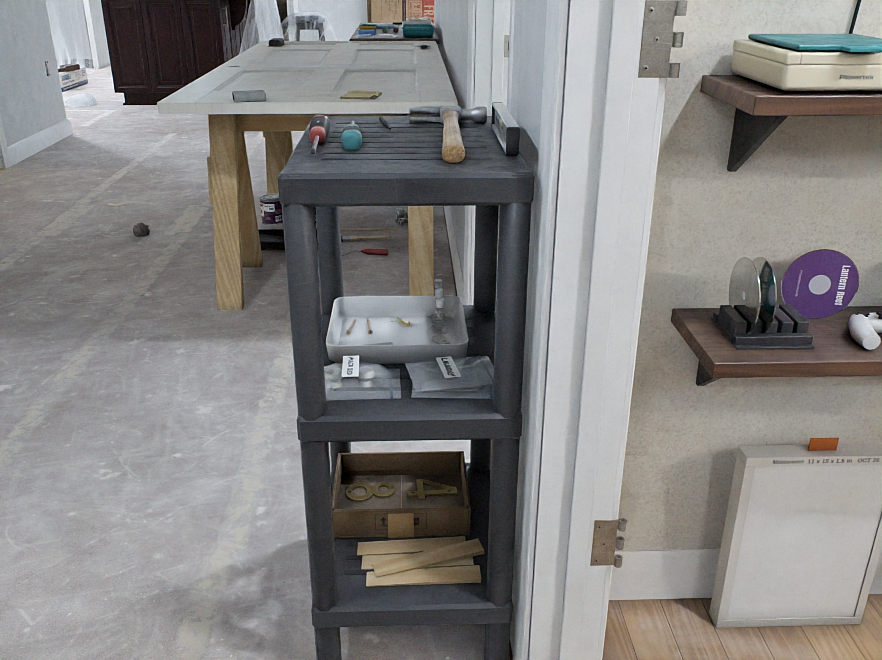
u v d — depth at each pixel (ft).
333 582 4.513
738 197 4.359
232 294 9.755
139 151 17.701
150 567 5.656
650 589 5.368
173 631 5.121
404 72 10.568
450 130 4.046
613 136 3.412
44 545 5.863
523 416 4.689
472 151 3.989
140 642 5.038
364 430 4.095
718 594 5.120
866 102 3.495
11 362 8.500
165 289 10.378
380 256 11.548
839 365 4.008
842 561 5.004
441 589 4.698
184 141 18.674
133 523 6.092
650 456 5.003
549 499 4.187
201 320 9.492
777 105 3.486
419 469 5.671
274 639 5.065
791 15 3.996
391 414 4.095
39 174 15.807
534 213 4.184
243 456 6.916
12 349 8.781
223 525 6.075
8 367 8.397
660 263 4.495
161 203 13.980
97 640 5.052
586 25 3.265
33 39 17.581
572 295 3.734
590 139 3.449
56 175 15.743
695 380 4.800
